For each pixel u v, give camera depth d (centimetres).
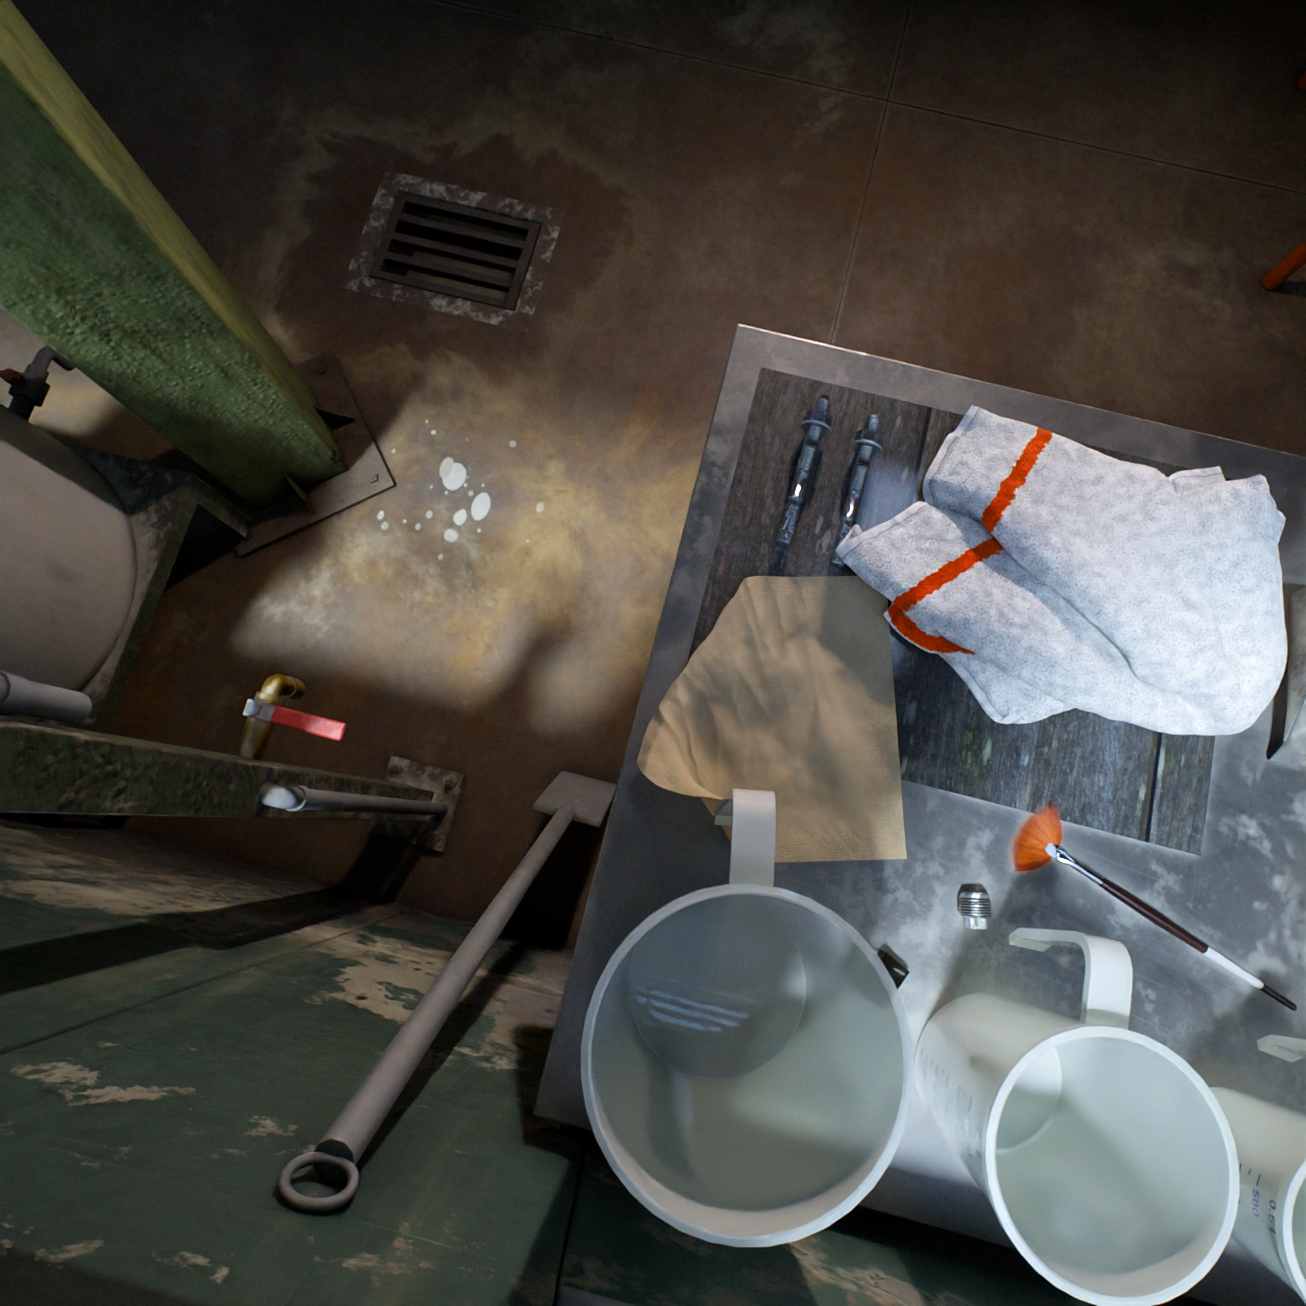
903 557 62.5
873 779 61.4
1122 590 59.8
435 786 143.9
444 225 167.7
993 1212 56.1
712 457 66.9
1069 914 60.1
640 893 60.0
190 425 124.0
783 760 61.7
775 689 62.4
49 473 112.6
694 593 64.6
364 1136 46.9
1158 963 59.5
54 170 82.2
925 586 61.4
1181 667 58.4
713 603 64.1
